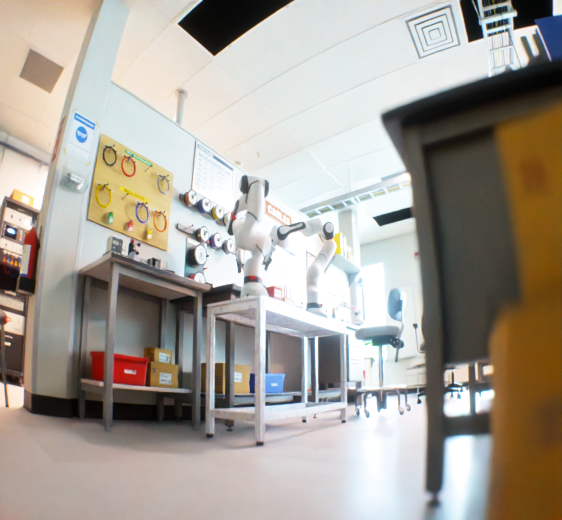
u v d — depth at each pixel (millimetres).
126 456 1198
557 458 231
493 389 482
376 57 3239
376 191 4956
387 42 3045
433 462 691
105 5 2381
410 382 6747
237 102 3907
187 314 2999
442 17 2634
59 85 3255
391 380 7012
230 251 3424
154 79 3472
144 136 2803
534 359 271
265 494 908
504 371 302
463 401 3217
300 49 3214
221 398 2380
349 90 3704
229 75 3517
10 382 3298
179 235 3035
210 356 2023
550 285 311
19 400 2019
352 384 4747
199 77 3519
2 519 385
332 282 5489
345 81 3588
